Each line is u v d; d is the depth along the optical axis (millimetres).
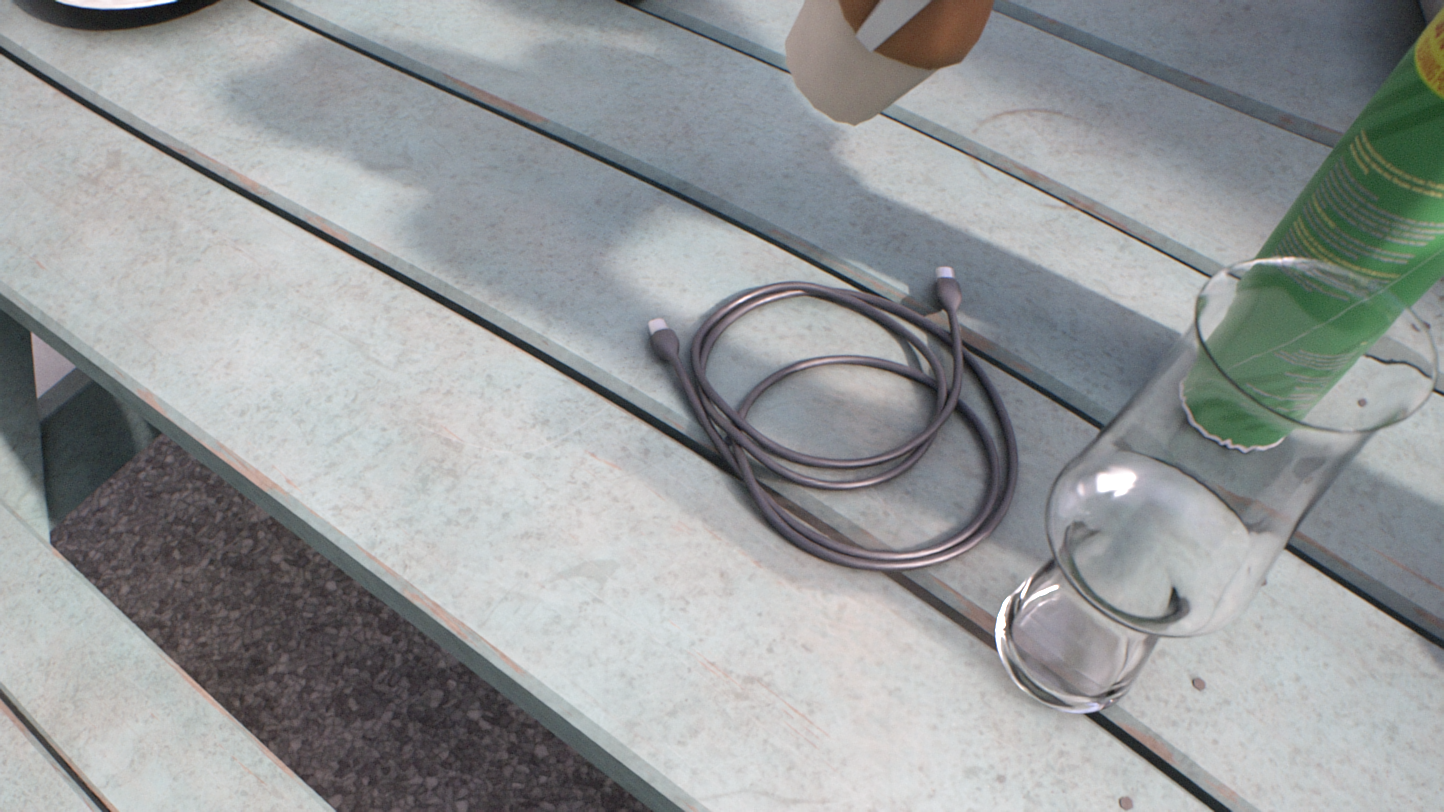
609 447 429
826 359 438
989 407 431
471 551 412
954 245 473
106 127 548
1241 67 523
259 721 1217
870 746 372
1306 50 525
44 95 565
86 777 716
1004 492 409
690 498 417
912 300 460
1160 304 455
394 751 1193
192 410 452
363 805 1170
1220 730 368
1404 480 410
